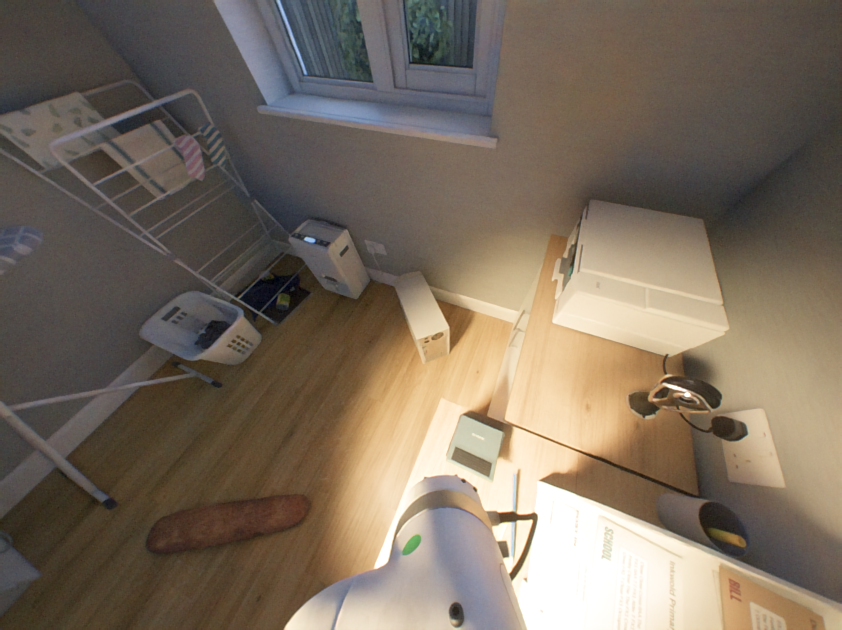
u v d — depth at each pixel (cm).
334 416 130.9
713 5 45.3
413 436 124.6
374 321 162.3
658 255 61.7
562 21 53.2
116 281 122.1
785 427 41.8
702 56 50.3
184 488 115.4
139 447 125.4
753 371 49.5
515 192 88.4
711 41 48.5
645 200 75.3
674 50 50.9
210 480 116.8
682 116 58.1
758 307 52.7
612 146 67.5
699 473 53.3
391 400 134.5
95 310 118.7
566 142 70.6
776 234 54.1
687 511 42.7
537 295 78.1
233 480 116.6
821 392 39.0
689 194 70.0
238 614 93.3
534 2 52.5
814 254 46.0
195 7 77.5
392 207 116.6
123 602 95.9
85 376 122.5
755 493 42.8
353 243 146.1
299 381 141.7
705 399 44.9
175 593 96.8
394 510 108.8
